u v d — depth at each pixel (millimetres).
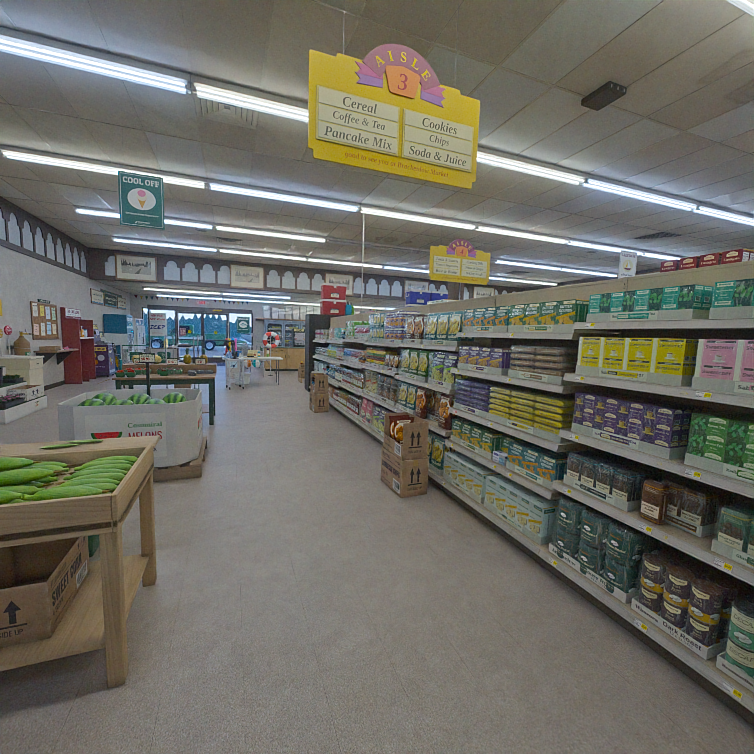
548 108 3670
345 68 2180
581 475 2130
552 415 2340
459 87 3403
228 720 1370
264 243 9604
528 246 9089
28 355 7023
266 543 2525
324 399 6781
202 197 6417
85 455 1931
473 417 3036
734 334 1796
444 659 1657
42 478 1669
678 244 8495
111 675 1473
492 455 2869
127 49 3061
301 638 1748
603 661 1672
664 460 1697
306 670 1582
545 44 2879
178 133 4347
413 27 2757
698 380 1603
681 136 4093
